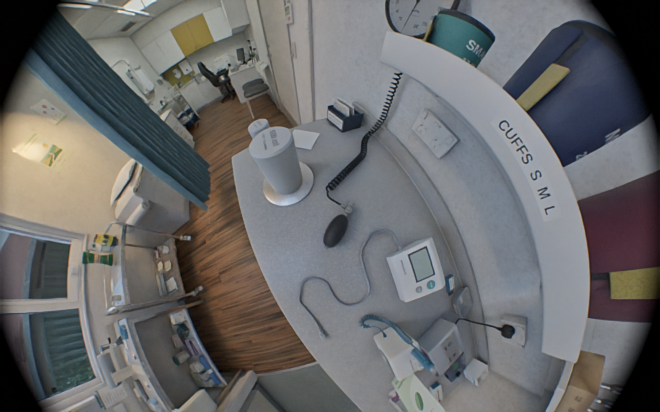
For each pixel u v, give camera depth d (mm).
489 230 184
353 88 382
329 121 451
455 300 257
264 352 876
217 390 419
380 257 323
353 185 375
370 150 415
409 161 360
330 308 286
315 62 426
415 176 367
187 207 1247
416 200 369
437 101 176
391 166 400
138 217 532
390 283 304
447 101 68
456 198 264
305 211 351
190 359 505
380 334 251
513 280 119
